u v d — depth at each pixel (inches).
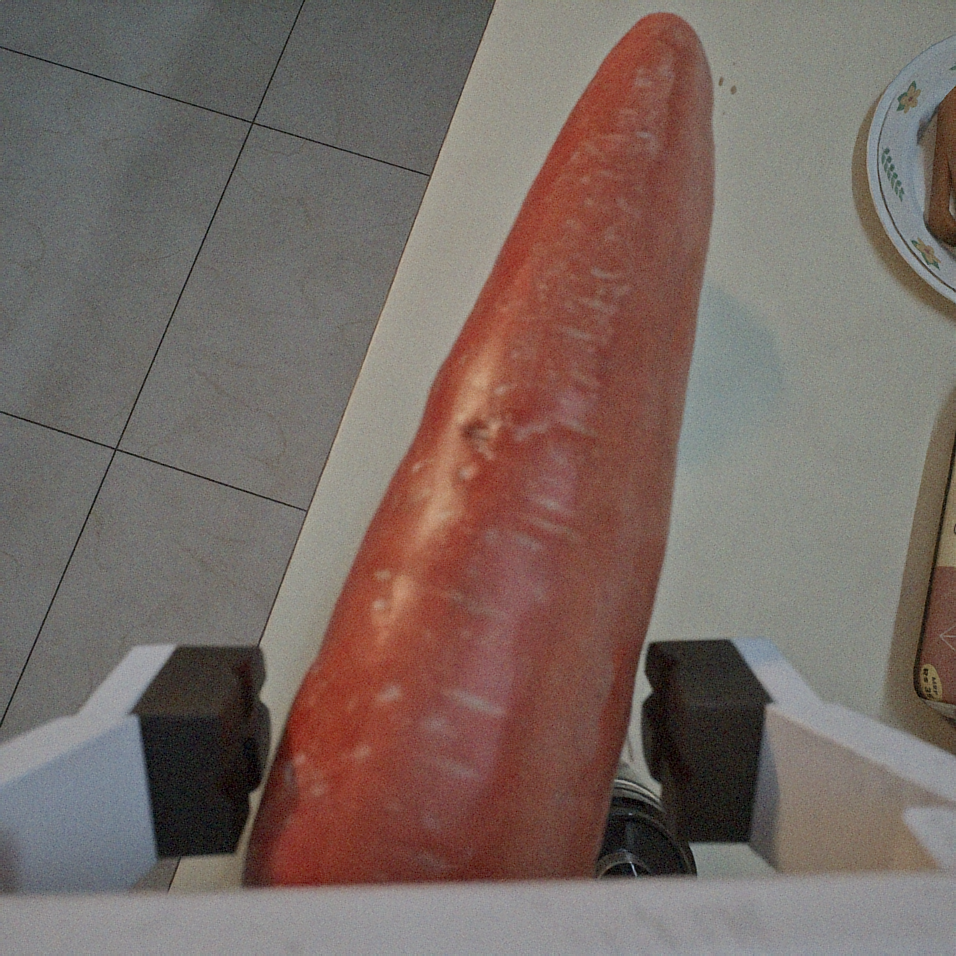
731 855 13.21
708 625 13.92
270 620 13.88
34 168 50.70
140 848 3.05
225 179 50.66
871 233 15.33
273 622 13.87
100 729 2.85
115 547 46.23
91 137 51.14
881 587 14.06
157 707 3.02
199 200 50.38
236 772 3.26
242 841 13.20
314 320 48.93
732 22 16.18
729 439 14.55
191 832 3.14
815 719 2.95
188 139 51.17
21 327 48.70
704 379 14.76
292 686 13.67
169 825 3.12
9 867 2.56
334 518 14.22
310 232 50.03
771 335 14.93
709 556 14.14
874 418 14.64
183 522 46.53
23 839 2.59
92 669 44.93
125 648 45.16
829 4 16.28
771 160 15.61
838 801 2.83
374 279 49.47
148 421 47.66
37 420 47.62
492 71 15.93
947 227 14.66
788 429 14.59
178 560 46.12
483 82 15.88
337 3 53.13
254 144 51.14
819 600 14.01
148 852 3.09
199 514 46.63
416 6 53.13
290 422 47.71
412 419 14.57
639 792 10.40
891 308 15.05
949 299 14.55
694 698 3.12
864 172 15.58
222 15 52.89
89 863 2.84
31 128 51.23
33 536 46.31
